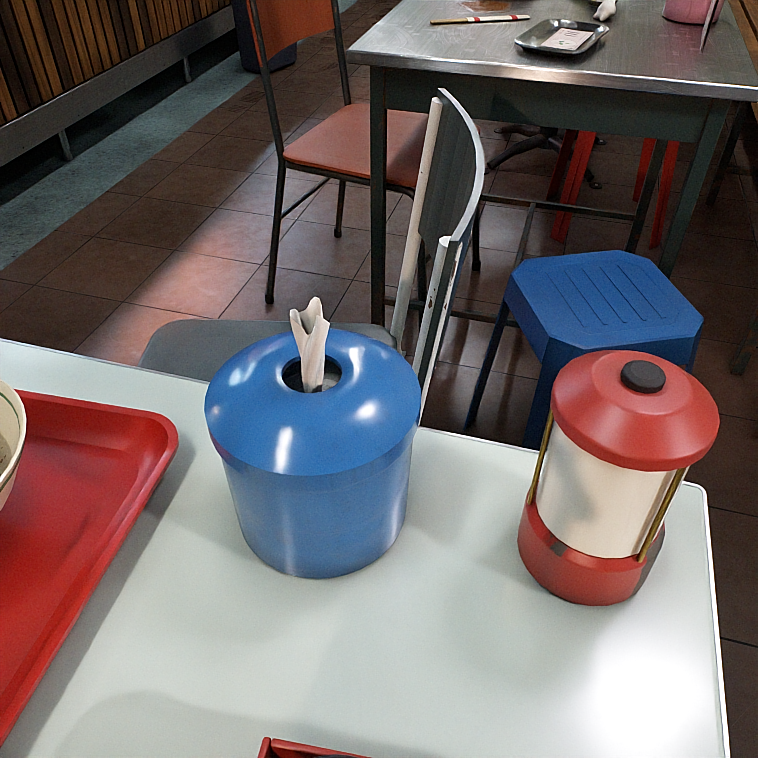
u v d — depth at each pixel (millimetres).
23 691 339
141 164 2625
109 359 1737
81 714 352
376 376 372
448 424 1566
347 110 1833
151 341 1072
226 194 2437
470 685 365
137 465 477
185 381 549
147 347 1062
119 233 2223
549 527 384
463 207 732
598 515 351
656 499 340
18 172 2566
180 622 391
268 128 2905
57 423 501
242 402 357
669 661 375
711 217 2323
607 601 393
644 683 366
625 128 1226
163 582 411
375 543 405
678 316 1127
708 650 380
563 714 353
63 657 375
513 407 1610
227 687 363
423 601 402
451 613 396
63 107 2469
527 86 1227
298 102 3143
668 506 356
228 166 2615
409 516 449
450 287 603
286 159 1616
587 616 395
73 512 446
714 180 2330
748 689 1110
